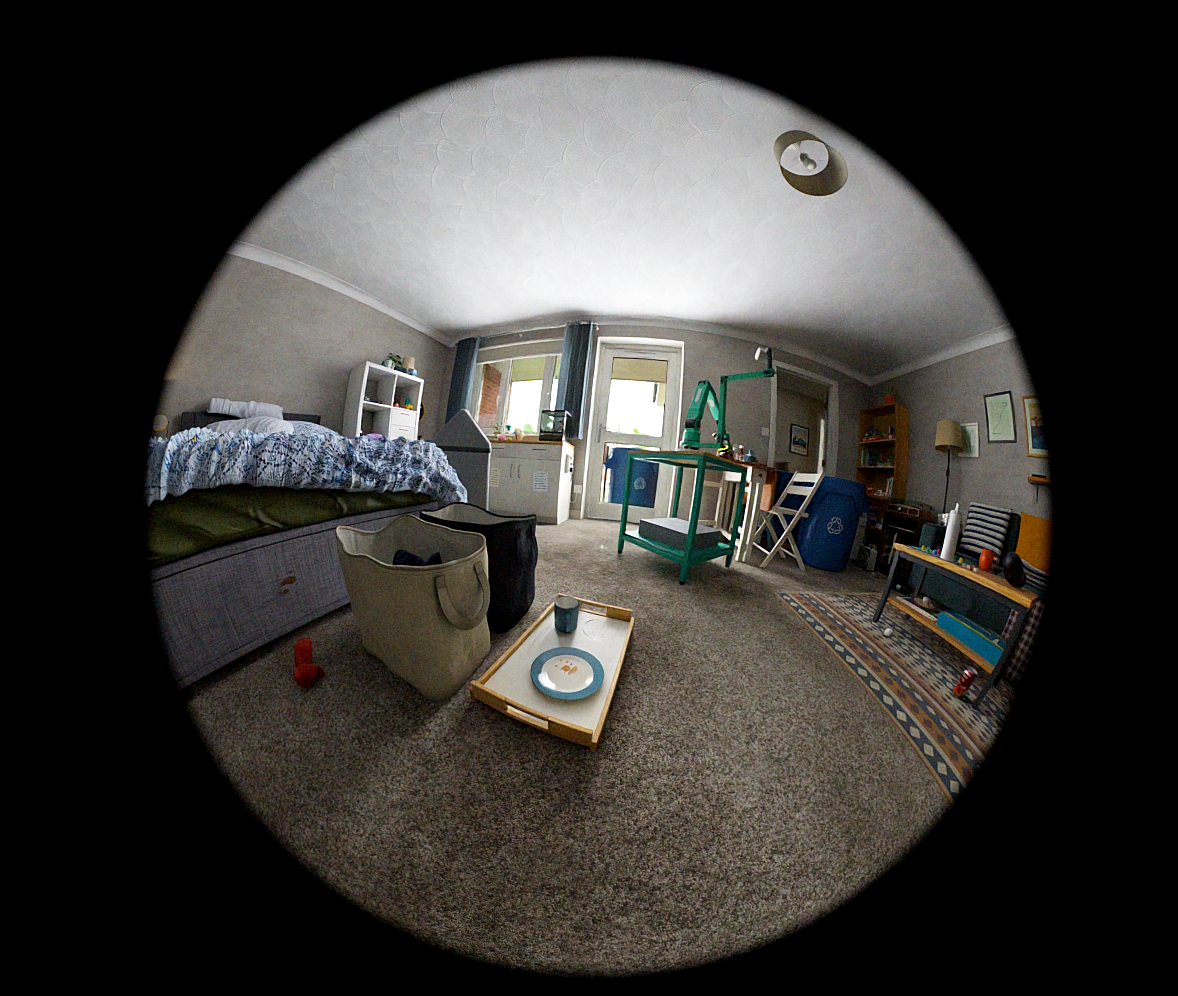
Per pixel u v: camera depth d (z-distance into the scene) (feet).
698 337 6.846
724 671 1.965
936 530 2.055
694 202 2.085
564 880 0.331
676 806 0.768
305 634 1.225
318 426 3.442
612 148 1.102
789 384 8.971
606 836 0.605
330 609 1.550
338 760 0.487
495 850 0.431
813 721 1.141
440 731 1.077
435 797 0.619
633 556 5.325
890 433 4.382
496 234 3.164
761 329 5.835
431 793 0.632
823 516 4.960
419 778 0.691
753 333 6.196
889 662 1.385
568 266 4.610
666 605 3.296
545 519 7.719
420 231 2.356
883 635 1.910
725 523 7.463
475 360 8.119
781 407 9.842
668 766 1.061
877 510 5.632
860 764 0.552
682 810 0.736
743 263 3.386
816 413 9.391
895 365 3.623
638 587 3.823
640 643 2.435
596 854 0.495
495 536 2.061
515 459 7.414
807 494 4.736
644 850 0.511
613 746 1.232
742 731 1.256
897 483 4.291
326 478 1.398
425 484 2.786
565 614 2.301
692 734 1.305
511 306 6.473
